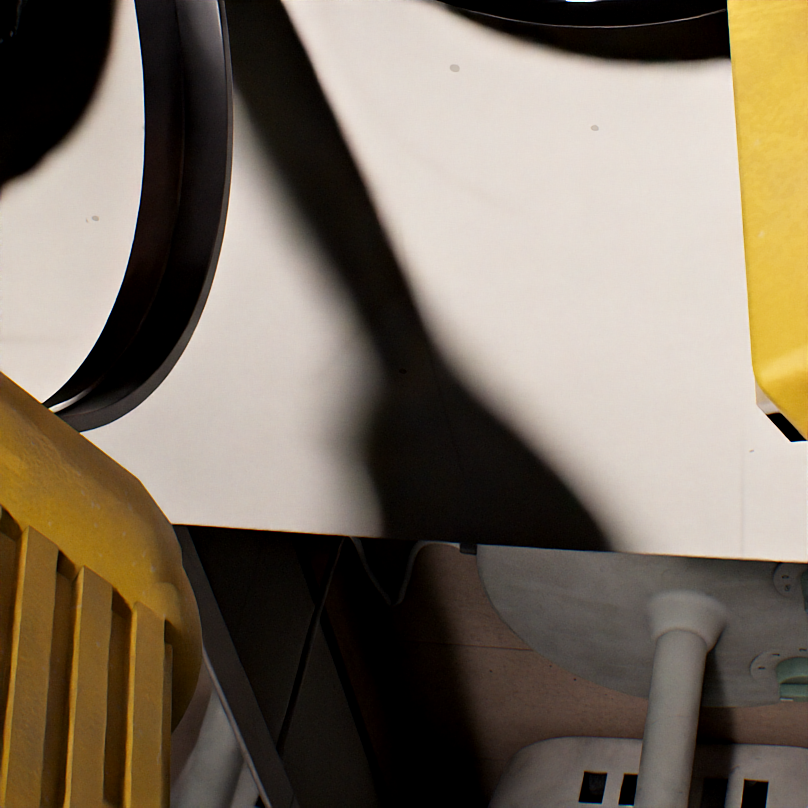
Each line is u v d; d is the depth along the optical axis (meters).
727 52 0.197
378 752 1.693
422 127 0.212
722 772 1.656
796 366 0.072
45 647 0.119
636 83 0.202
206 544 1.313
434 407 0.243
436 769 1.806
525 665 1.658
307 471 0.257
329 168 0.219
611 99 0.204
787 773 1.643
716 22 0.195
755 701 1.575
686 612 1.454
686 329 0.225
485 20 0.200
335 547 1.497
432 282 0.228
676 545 0.253
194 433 0.256
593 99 0.205
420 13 0.201
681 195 0.212
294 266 0.231
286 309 0.236
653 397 0.234
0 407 0.126
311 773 1.540
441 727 1.752
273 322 0.238
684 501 0.247
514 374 0.236
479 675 1.682
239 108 0.215
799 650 1.502
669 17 0.175
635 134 0.207
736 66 0.084
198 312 0.172
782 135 0.079
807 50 0.082
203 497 0.265
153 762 0.122
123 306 0.169
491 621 1.622
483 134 0.211
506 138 0.211
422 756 1.794
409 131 0.213
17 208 0.156
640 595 1.475
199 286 0.174
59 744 0.117
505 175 0.214
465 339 0.234
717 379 0.230
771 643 1.496
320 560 1.524
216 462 0.259
